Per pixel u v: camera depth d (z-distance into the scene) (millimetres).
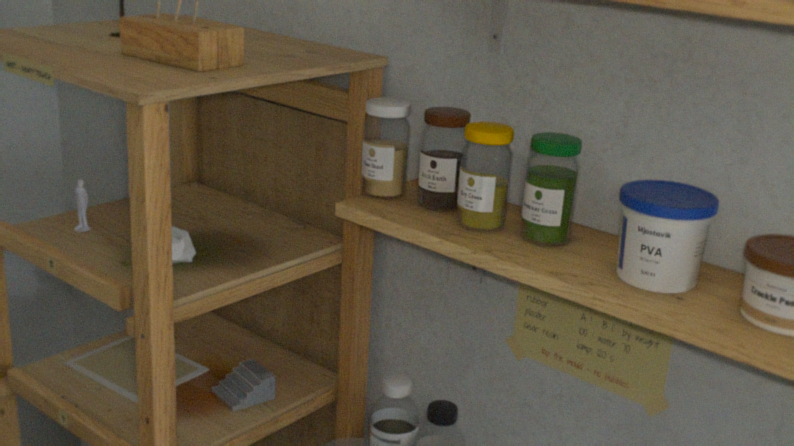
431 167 1117
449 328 1300
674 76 1008
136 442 1225
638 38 1025
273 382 1335
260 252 1275
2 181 1796
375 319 1393
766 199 973
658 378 1102
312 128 1351
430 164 1117
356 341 1352
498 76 1155
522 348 1224
